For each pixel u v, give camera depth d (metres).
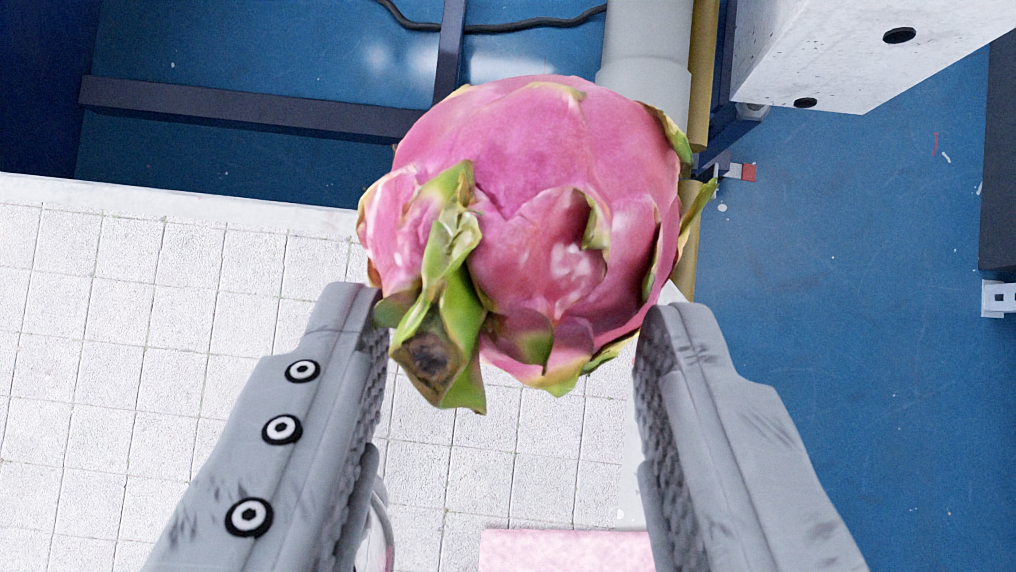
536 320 0.098
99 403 0.465
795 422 1.312
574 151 0.103
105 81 0.753
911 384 1.317
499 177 0.100
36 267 0.473
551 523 0.458
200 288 0.471
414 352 0.091
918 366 1.320
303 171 1.352
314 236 0.474
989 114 1.346
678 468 0.093
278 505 0.071
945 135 1.355
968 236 1.339
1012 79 1.292
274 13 1.377
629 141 0.118
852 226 1.341
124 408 0.465
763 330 1.326
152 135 1.358
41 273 0.472
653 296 0.137
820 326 1.326
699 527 0.084
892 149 1.353
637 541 0.450
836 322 1.327
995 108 1.330
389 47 1.371
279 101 0.751
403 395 0.465
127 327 0.469
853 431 1.310
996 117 1.325
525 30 1.374
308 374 0.088
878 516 1.298
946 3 0.527
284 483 0.074
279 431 0.079
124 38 1.374
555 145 0.102
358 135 0.754
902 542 1.294
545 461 0.462
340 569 0.088
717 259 1.337
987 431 1.310
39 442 0.463
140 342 0.468
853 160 1.351
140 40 1.373
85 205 0.477
